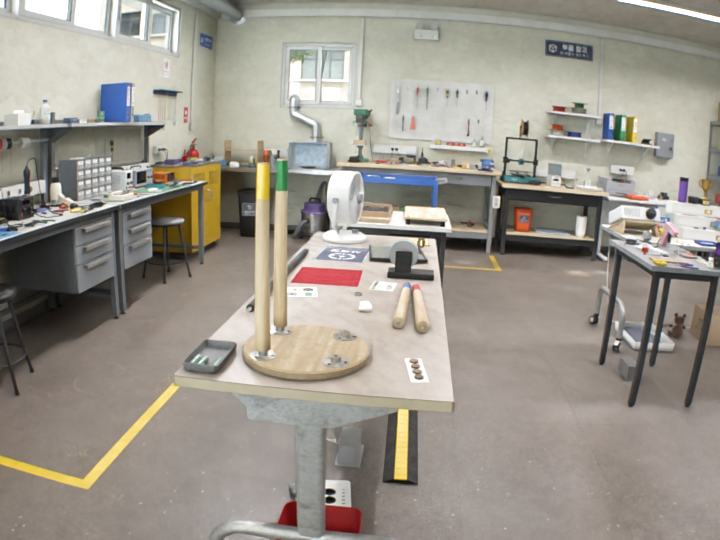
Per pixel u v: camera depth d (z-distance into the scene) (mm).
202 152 6453
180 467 2005
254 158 6754
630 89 6130
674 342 3558
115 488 1814
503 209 6636
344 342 1361
